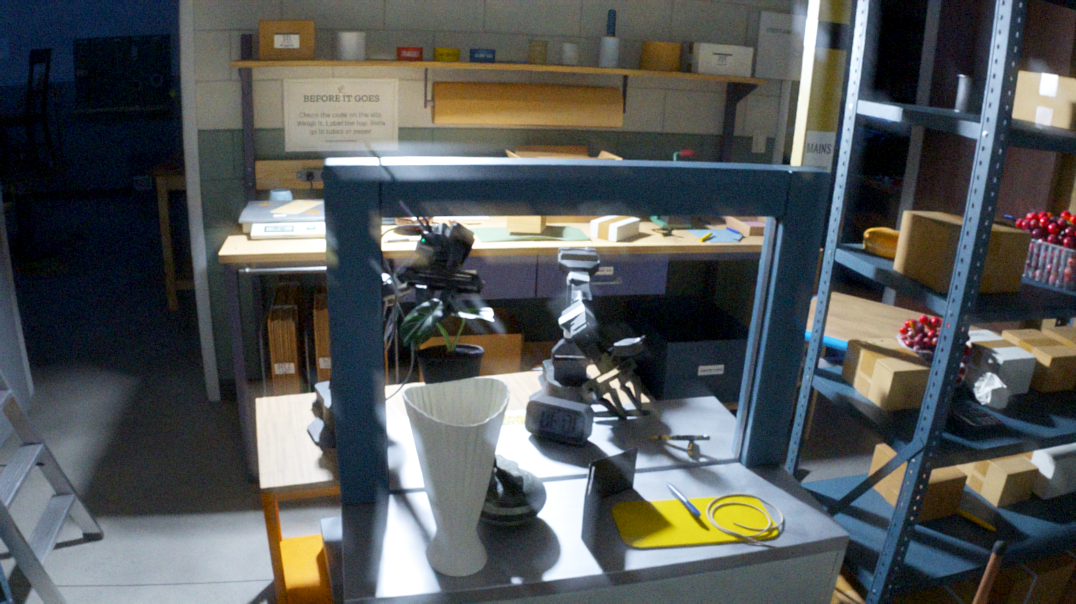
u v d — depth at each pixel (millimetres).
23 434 2118
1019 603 1824
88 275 4909
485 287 2682
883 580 1558
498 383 1157
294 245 2526
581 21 3166
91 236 5858
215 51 2847
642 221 3112
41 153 6933
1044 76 1608
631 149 3420
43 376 3417
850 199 6030
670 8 3236
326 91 3011
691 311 3583
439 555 1175
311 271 2445
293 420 1961
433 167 1160
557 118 3026
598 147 3380
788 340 1433
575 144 3350
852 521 1822
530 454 1533
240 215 2905
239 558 2330
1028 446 1535
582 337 1717
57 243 5630
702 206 1292
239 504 2611
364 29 2966
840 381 1796
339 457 1290
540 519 1323
